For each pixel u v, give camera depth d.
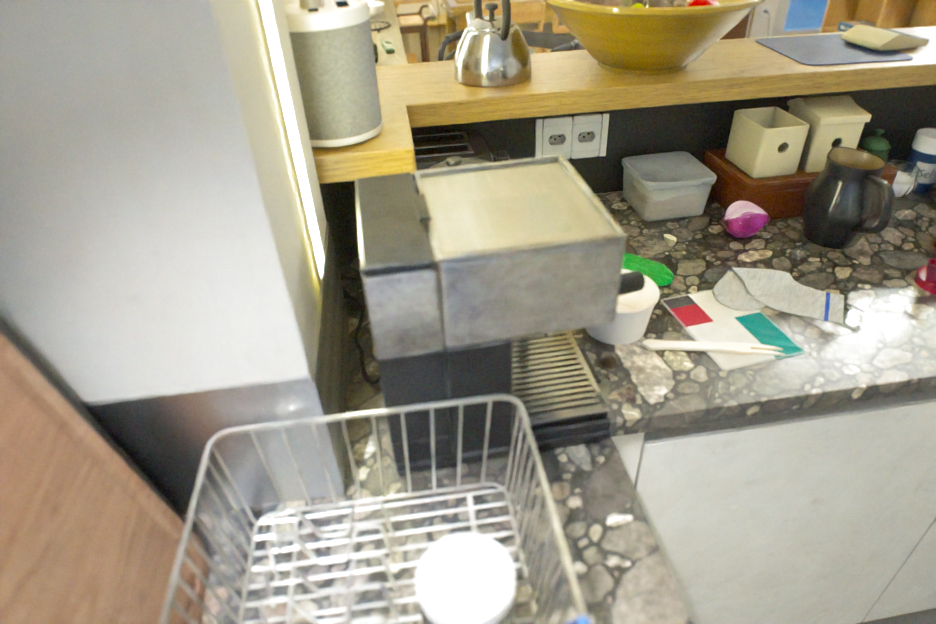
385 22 2.624
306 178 0.695
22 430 0.449
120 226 0.479
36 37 0.393
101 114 0.428
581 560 0.623
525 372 0.817
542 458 0.732
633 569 0.612
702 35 0.957
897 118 1.287
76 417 0.508
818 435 0.876
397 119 0.925
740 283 1.002
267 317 0.549
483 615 0.463
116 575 0.497
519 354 0.813
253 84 0.495
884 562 1.149
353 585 0.611
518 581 0.584
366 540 0.652
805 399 0.801
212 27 0.405
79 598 0.453
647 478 0.879
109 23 0.395
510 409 0.681
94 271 0.499
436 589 0.482
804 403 0.806
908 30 1.256
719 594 1.127
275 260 0.516
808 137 1.125
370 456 0.746
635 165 1.203
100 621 0.465
